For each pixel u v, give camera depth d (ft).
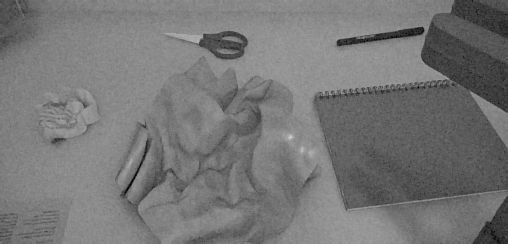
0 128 1.555
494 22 0.586
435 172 1.372
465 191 1.321
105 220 1.282
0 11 2.123
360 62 1.812
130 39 1.944
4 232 1.251
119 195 1.345
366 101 1.603
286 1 2.068
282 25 2.015
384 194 1.315
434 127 1.509
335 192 1.348
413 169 1.381
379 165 1.393
